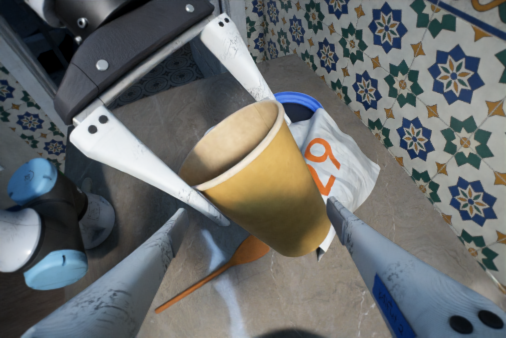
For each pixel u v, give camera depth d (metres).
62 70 2.305
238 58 0.179
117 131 0.117
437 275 0.060
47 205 0.349
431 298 0.053
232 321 0.413
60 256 0.307
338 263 0.466
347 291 0.433
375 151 0.619
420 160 0.593
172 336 0.397
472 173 0.458
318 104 0.686
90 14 0.112
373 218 0.516
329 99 0.737
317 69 0.898
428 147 0.555
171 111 0.734
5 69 0.799
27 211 0.303
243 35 1.160
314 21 0.793
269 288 0.446
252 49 1.253
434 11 0.411
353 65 0.708
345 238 0.106
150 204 0.558
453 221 0.542
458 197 0.510
